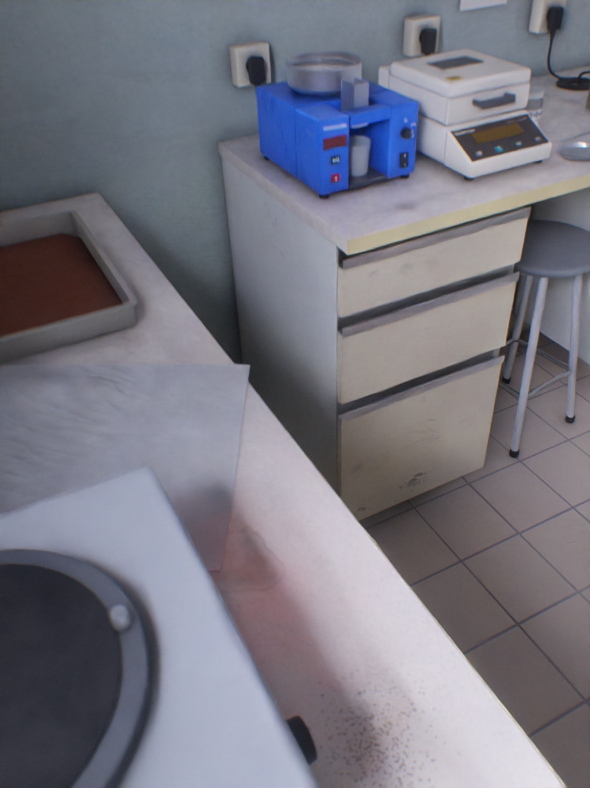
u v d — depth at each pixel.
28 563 0.554
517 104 1.480
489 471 2.046
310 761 0.524
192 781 0.440
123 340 1.104
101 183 1.601
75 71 1.455
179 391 0.992
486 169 1.419
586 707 1.494
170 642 0.515
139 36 1.476
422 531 1.878
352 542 0.773
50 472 0.874
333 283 1.360
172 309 1.173
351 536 0.780
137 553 0.581
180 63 1.542
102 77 1.485
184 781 0.440
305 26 1.627
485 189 1.395
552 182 1.410
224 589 0.731
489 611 1.681
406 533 1.874
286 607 0.711
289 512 0.811
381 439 1.642
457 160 1.426
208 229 1.788
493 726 0.612
